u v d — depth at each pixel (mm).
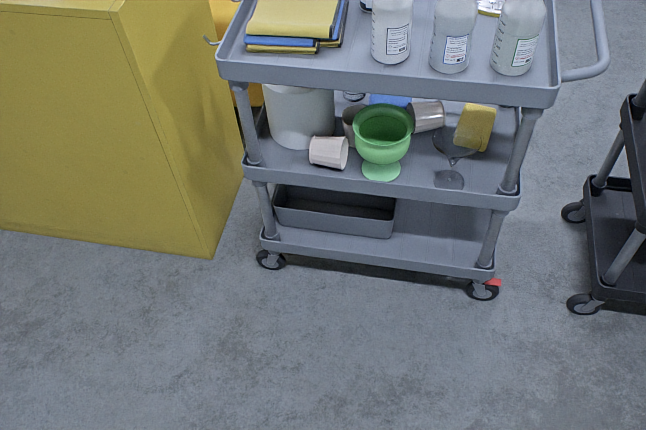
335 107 1674
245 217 2091
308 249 1749
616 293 1611
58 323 1866
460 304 1830
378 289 1879
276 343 1782
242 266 1962
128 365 1764
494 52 1195
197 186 1756
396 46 1211
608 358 1696
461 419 1611
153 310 1876
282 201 1860
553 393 1642
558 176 2129
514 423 1597
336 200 1870
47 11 1240
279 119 1506
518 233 1984
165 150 1543
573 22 2692
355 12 1377
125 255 2016
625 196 1844
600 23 1200
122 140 1545
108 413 1676
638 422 1581
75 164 1679
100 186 1746
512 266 1905
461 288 1865
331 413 1641
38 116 1535
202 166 1775
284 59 1282
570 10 2751
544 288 1848
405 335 1775
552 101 1139
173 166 1592
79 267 1996
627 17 2694
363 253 1712
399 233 1804
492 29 1308
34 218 1990
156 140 1516
